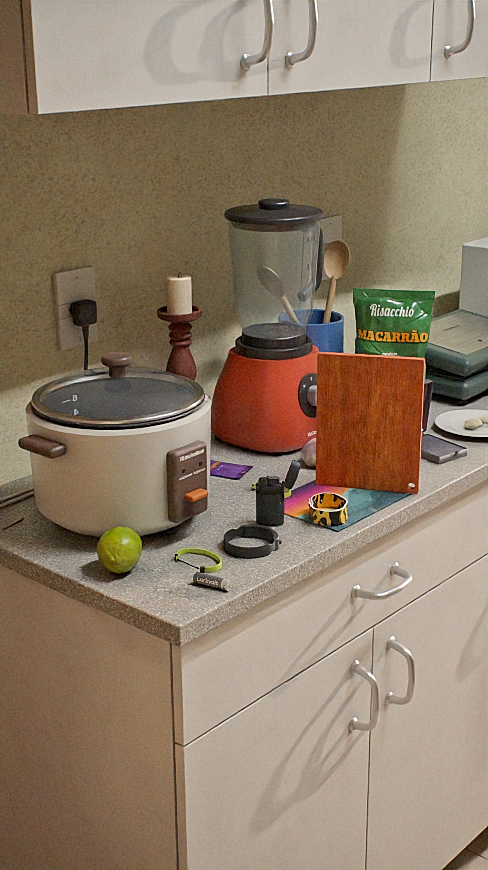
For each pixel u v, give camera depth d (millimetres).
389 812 1886
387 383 1682
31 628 1597
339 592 1633
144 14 1405
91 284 1836
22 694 1656
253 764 1565
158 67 1440
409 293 2044
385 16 1757
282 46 1601
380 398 1692
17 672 1650
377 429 1709
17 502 1716
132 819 1554
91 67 1362
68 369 1852
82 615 1510
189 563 1520
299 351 1880
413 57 1833
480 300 2483
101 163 1811
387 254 2446
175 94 1471
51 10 1303
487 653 2032
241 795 1559
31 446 1515
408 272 2520
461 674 1974
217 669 1459
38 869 1752
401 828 1930
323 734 1682
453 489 1783
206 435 1590
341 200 2288
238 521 1645
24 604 1593
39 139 1713
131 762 1522
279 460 1869
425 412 1936
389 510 1677
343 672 1687
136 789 1530
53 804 1676
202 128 1959
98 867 1640
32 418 1554
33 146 1708
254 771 1570
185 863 1502
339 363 1690
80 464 1514
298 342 1888
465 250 2476
